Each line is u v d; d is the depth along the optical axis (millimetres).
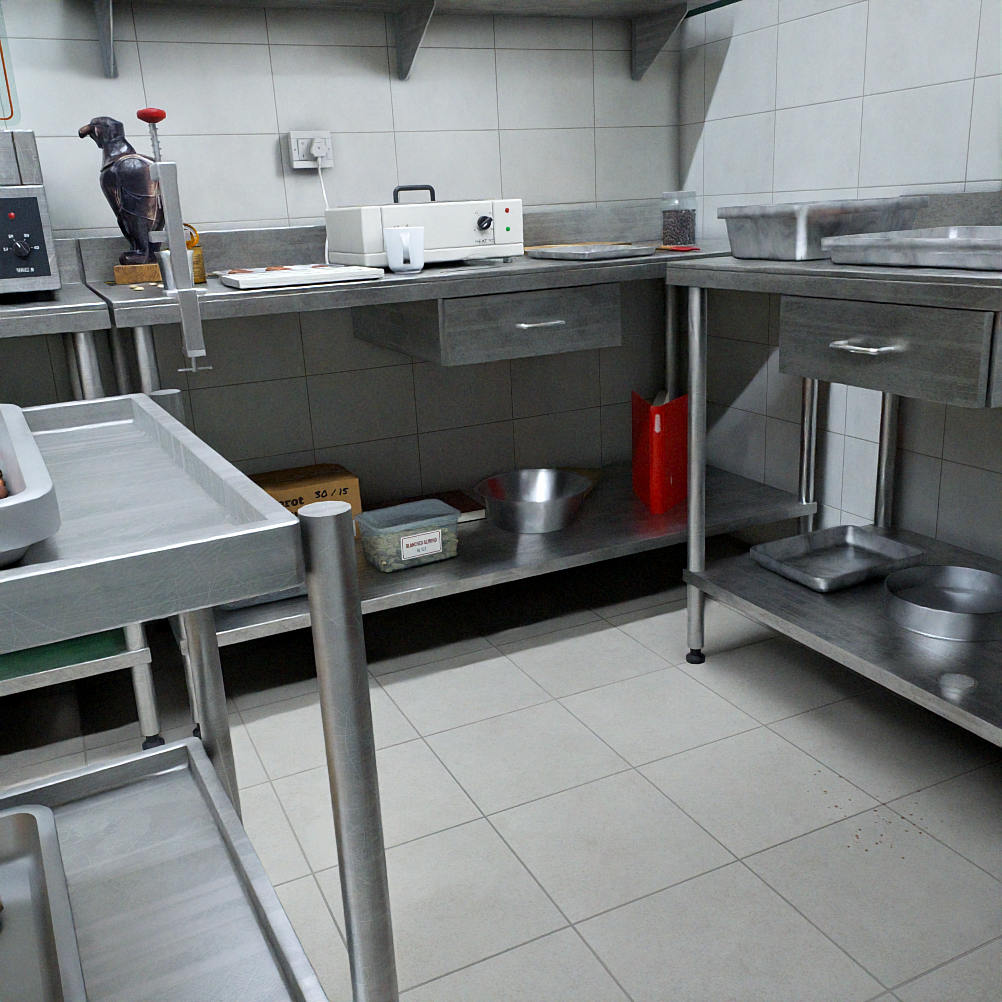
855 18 2273
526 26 2644
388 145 2560
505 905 1488
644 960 1368
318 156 2434
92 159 2277
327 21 2425
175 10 2279
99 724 2090
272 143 2437
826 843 1591
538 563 2257
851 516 2545
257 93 2395
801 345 1705
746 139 2665
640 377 3066
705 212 2871
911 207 1854
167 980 630
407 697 2131
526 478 2655
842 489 2557
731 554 2869
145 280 2188
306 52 2421
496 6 2477
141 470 631
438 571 2236
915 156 2186
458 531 2503
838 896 1472
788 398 2684
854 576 1996
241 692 2195
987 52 1993
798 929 1411
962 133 2072
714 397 2978
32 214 1744
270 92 2407
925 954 1356
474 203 2170
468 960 1385
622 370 3031
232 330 2501
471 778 1819
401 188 2228
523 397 2905
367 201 2571
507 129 2689
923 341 1471
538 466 2983
